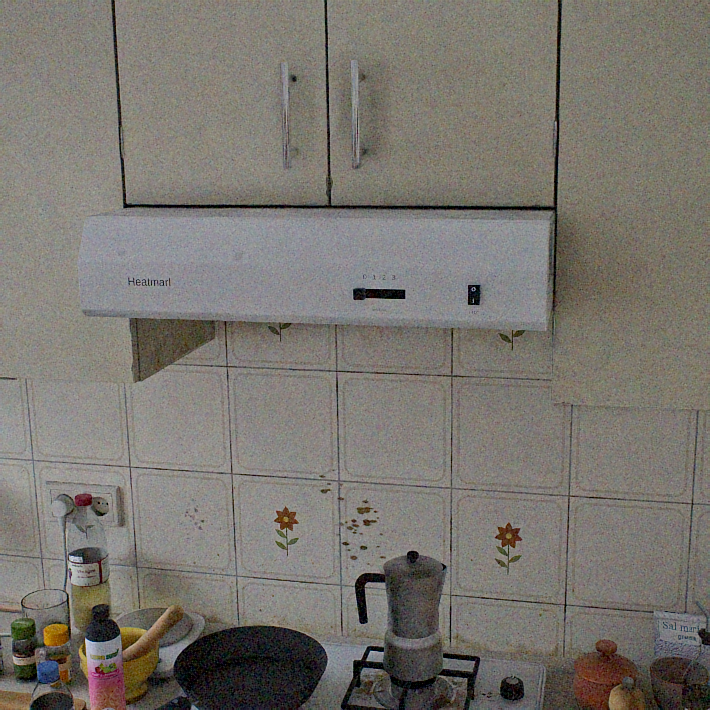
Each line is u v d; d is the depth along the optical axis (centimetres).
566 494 178.5
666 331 136.6
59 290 155.1
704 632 155.6
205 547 196.5
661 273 135.1
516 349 175.1
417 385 180.3
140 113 146.3
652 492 175.1
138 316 137.5
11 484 203.1
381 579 167.2
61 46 146.8
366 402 183.0
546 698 172.2
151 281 134.9
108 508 200.4
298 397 185.7
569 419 175.6
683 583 177.3
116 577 202.3
